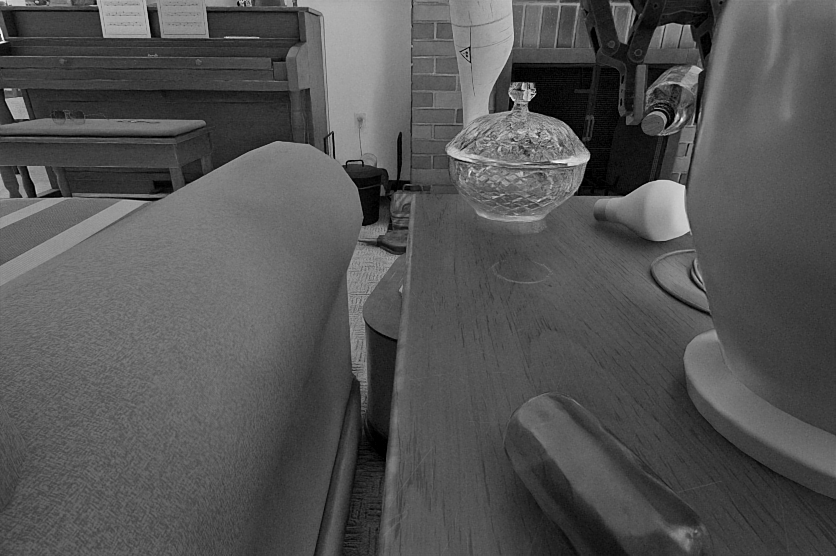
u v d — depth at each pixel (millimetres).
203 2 2193
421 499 192
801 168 156
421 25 2111
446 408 242
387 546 175
